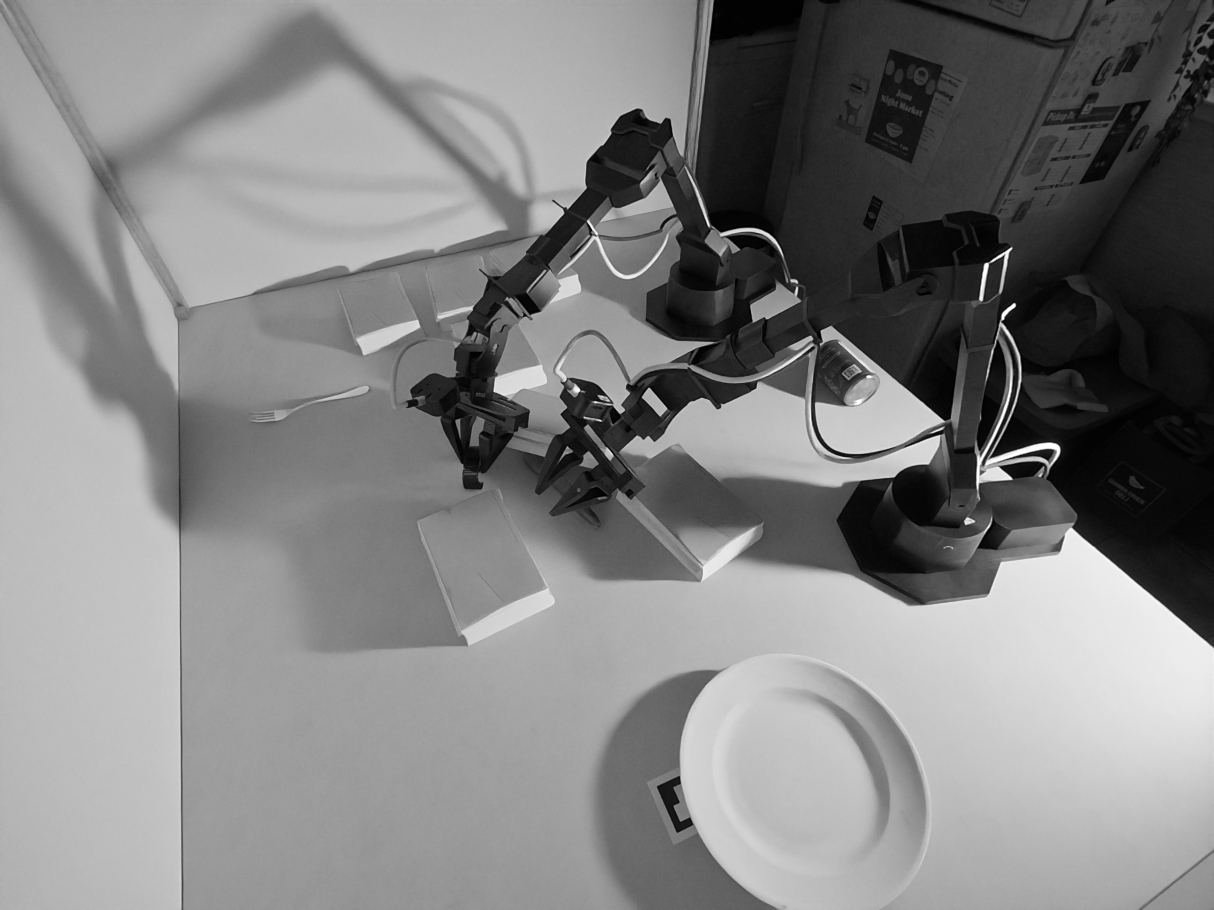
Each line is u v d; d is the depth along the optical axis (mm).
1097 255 2182
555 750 669
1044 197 1800
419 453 960
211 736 673
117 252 978
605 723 689
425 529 814
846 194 2105
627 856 604
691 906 578
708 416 1027
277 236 1193
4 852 401
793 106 2361
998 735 687
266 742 670
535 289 802
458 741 674
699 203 1104
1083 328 1904
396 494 904
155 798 587
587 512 868
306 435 982
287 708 695
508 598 745
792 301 1260
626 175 845
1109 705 712
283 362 1103
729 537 812
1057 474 2135
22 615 491
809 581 817
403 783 645
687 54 1296
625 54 1243
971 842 617
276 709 694
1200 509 1867
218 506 884
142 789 572
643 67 1275
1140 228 2042
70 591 563
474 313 825
